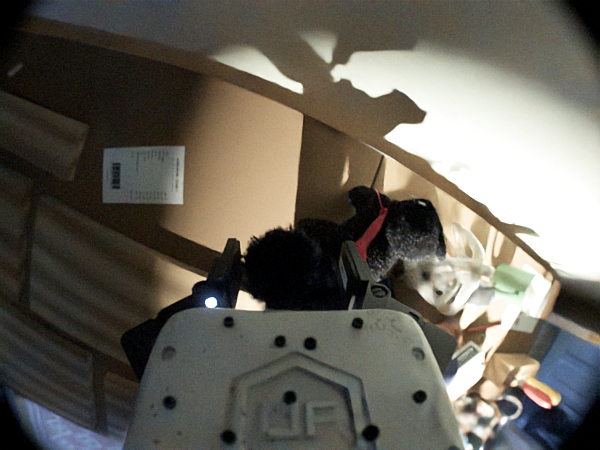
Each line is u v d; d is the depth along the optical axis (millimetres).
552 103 99
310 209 305
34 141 200
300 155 293
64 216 227
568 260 359
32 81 196
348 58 182
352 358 65
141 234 269
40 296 228
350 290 127
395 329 76
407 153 344
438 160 309
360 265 127
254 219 294
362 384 57
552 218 248
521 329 473
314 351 67
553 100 97
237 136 275
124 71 231
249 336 71
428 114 212
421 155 324
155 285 264
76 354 250
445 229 351
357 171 309
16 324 220
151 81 242
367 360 65
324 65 208
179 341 67
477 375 389
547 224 277
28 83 194
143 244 271
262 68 257
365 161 309
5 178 194
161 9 166
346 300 134
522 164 189
